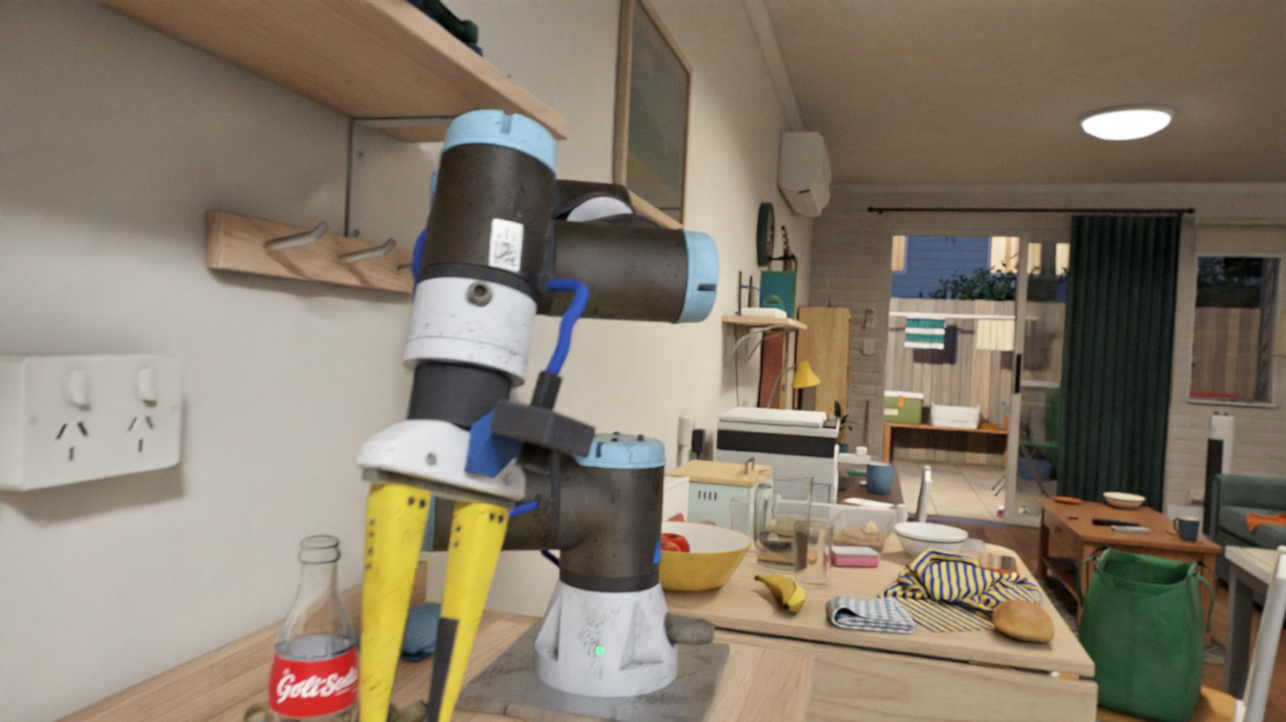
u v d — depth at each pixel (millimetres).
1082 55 3421
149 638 619
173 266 623
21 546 521
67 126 537
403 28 569
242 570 708
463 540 436
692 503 1918
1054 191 5947
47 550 538
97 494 571
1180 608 1715
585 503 715
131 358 551
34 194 518
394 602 386
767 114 3664
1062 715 1229
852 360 6328
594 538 723
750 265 3406
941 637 1323
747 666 815
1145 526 3988
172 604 638
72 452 516
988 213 6072
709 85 2450
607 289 538
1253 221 5597
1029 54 3437
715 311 2719
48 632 542
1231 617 2279
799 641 1371
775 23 3234
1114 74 3628
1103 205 5880
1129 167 5329
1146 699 1725
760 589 1539
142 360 559
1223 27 3075
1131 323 5758
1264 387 5703
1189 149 4820
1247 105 3969
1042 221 5982
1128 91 3845
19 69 505
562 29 1335
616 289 539
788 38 3384
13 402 483
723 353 2902
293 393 759
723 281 2832
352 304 838
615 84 1608
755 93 3304
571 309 415
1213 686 3204
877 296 6275
